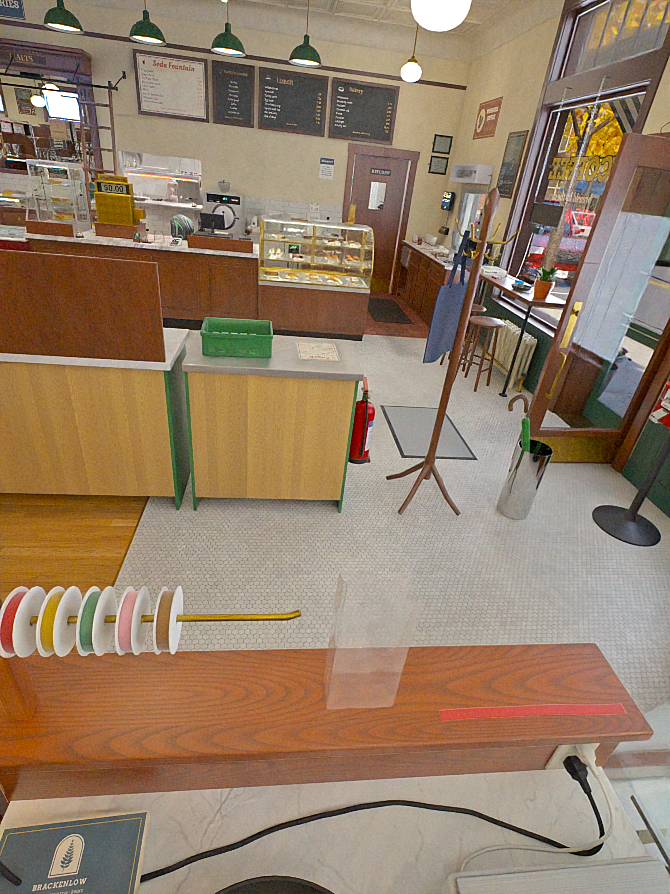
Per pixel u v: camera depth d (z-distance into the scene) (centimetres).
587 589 247.8
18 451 241.4
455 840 70.2
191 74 652.5
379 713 69.0
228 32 454.8
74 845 62.5
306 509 282.9
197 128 688.1
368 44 656.2
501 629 219.5
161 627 54.6
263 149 709.1
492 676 76.1
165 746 62.3
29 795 68.5
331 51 657.3
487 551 266.1
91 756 60.4
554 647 82.2
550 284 422.4
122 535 248.5
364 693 71.4
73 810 68.8
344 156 723.7
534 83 504.6
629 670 207.0
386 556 254.4
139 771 68.0
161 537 250.0
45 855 61.4
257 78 664.9
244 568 236.7
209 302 541.1
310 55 461.2
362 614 219.1
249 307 547.7
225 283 531.5
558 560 265.4
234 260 519.4
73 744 61.4
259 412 242.9
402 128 712.0
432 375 503.1
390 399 437.1
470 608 228.7
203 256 514.3
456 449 364.9
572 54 462.1
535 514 301.6
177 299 535.5
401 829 70.7
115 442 244.0
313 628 209.7
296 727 66.1
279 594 224.5
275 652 76.0
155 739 62.9
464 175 656.5
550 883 59.1
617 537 287.3
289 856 66.7
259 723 66.1
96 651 54.1
